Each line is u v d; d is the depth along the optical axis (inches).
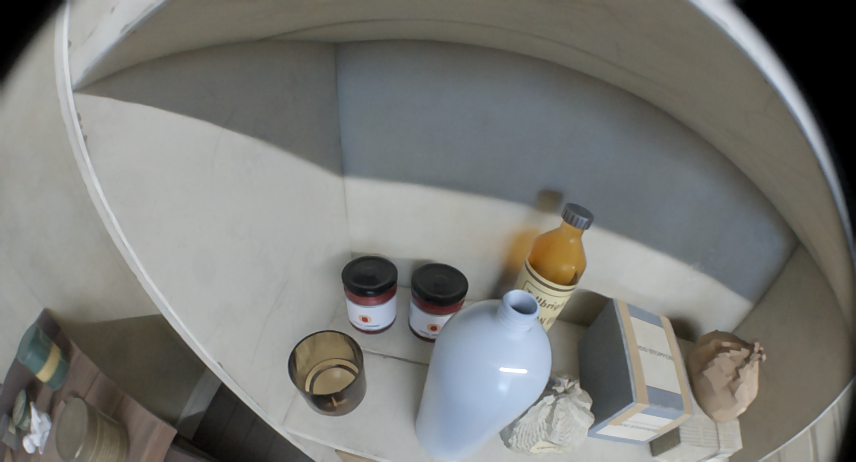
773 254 6.07
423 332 14.85
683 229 9.36
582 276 14.05
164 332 35.04
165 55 2.47
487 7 2.35
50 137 8.00
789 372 4.70
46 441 7.81
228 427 44.84
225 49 3.87
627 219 10.58
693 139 5.97
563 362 14.73
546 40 3.57
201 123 4.51
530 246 13.77
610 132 7.98
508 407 6.17
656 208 9.42
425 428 10.03
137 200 3.71
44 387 11.58
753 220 6.13
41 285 12.99
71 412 8.18
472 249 15.00
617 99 6.74
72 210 15.27
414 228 14.94
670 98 3.29
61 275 15.81
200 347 6.64
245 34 3.34
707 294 11.06
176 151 4.21
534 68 7.22
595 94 7.04
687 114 3.66
